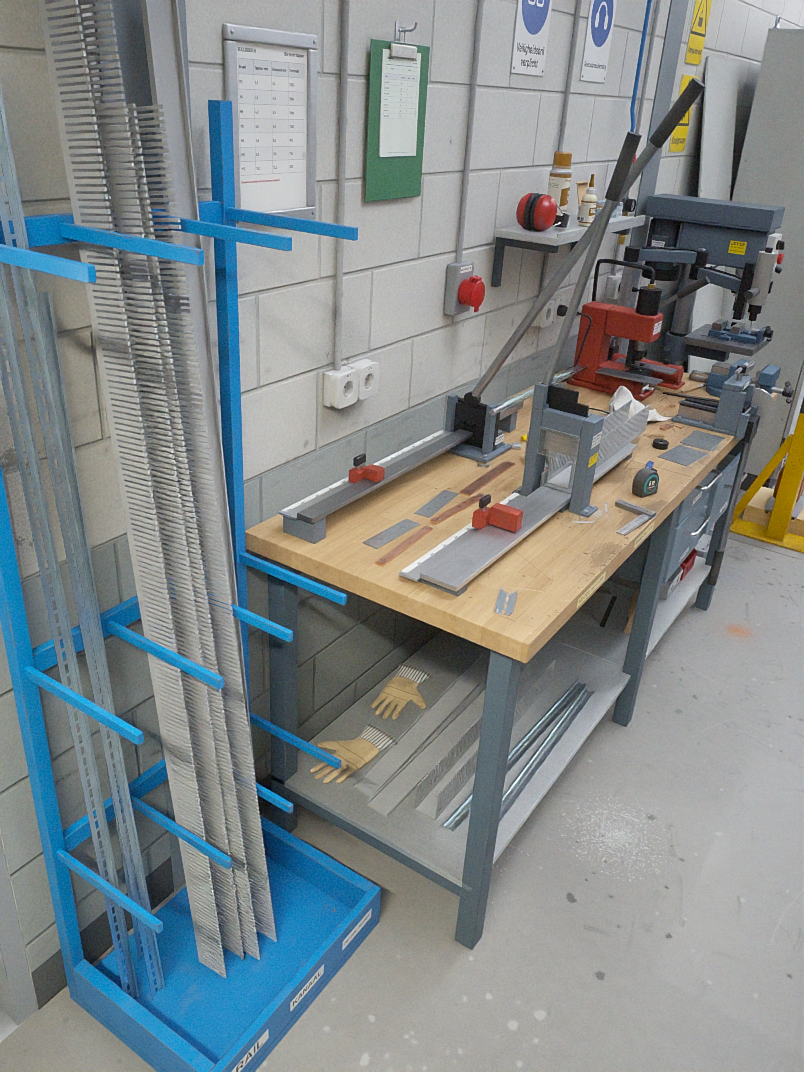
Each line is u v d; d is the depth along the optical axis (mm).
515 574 1796
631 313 2829
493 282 2549
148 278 1326
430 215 2182
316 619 2298
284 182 1707
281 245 1283
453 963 1988
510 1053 1809
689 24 3264
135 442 1395
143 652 1775
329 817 2155
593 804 2464
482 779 1800
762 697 2961
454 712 2484
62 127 1233
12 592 1390
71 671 1488
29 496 1337
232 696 1724
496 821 1870
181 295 1490
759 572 3764
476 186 2326
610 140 2973
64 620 1449
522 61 2326
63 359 1410
